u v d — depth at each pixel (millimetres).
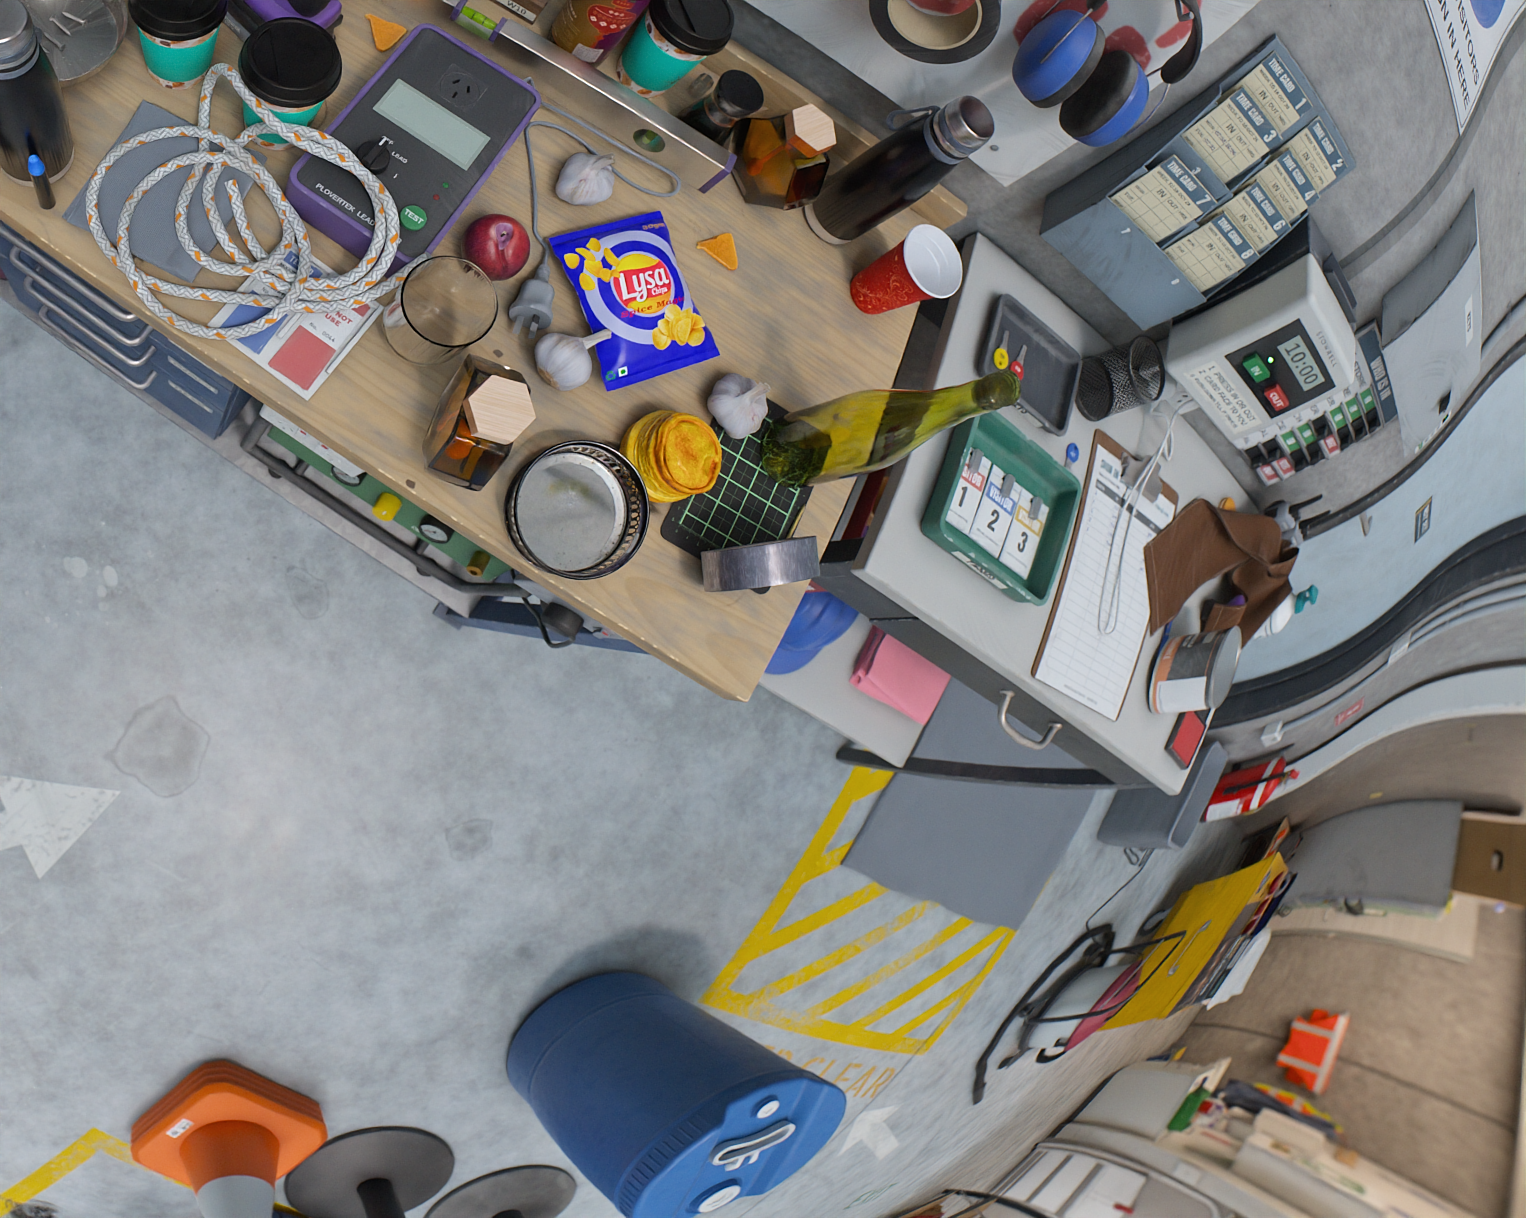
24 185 862
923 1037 940
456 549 1227
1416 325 246
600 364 799
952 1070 817
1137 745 550
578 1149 739
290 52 781
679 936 1207
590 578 681
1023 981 926
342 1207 931
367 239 793
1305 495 548
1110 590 644
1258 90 447
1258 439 611
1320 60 368
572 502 740
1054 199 715
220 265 805
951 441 733
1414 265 274
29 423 1651
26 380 1686
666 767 1365
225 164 851
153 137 876
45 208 857
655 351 767
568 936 1230
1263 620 502
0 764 1387
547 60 875
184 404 1339
